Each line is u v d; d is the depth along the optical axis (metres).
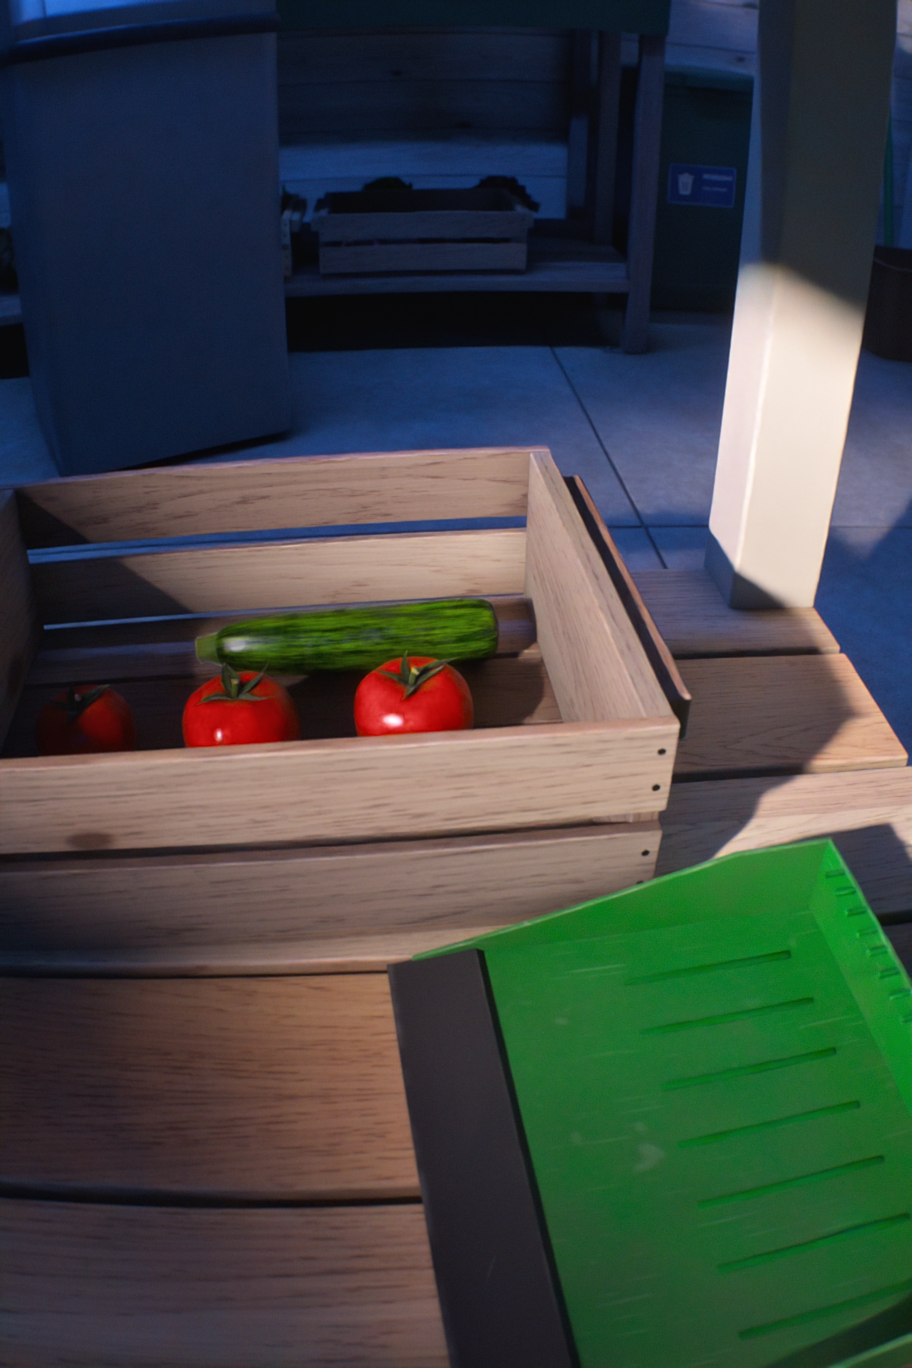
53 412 1.293
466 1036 0.442
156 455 1.393
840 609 1.128
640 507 1.319
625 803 0.457
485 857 0.465
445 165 2.234
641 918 0.489
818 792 0.583
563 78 2.126
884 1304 0.331
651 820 0.476
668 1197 0.377
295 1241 0.363
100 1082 0.417
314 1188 0.384
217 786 0.422
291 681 0.649
